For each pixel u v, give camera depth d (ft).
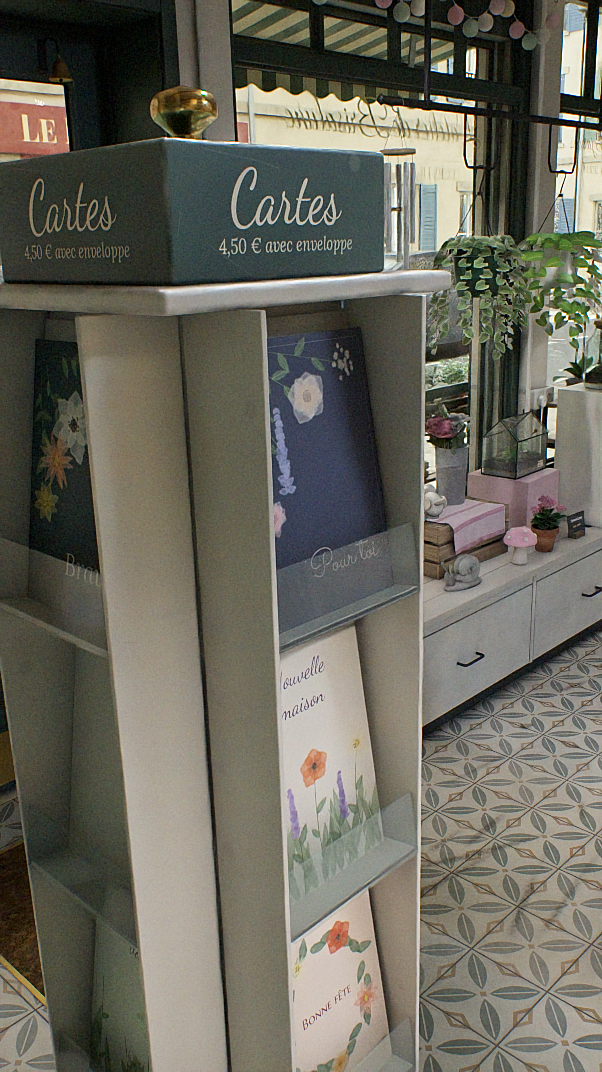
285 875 1.848
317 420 1.839
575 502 12.862
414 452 1.915
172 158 1.521
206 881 1.994
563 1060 6.302
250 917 1.963
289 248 1.741
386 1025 2.389
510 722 10.704
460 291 9.658
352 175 1.823
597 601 12.676
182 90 1.792
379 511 1.977
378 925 2.348
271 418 1.754
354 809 2.148
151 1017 1.952
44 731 2.141
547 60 12.576
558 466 12.913
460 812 9.056
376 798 2.201
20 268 1.880
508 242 9.422
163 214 1.541
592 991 6.869
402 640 2.062
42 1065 6.387
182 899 1.952
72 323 1.877
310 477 1.831
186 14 8.458
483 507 11.522
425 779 9.627
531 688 11.492
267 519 1.630
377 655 2.127
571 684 11.563
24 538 2.010
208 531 1.754
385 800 2.222
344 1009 2.275
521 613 11.248
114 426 1.610
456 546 10.962
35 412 1.943
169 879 1.913
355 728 2.140
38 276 1.842
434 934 7.479
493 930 7.502
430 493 11.087
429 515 11.112
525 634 11.416
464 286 9.360
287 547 1.793
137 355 1.616
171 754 1.851
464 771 9.750
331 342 1.860
